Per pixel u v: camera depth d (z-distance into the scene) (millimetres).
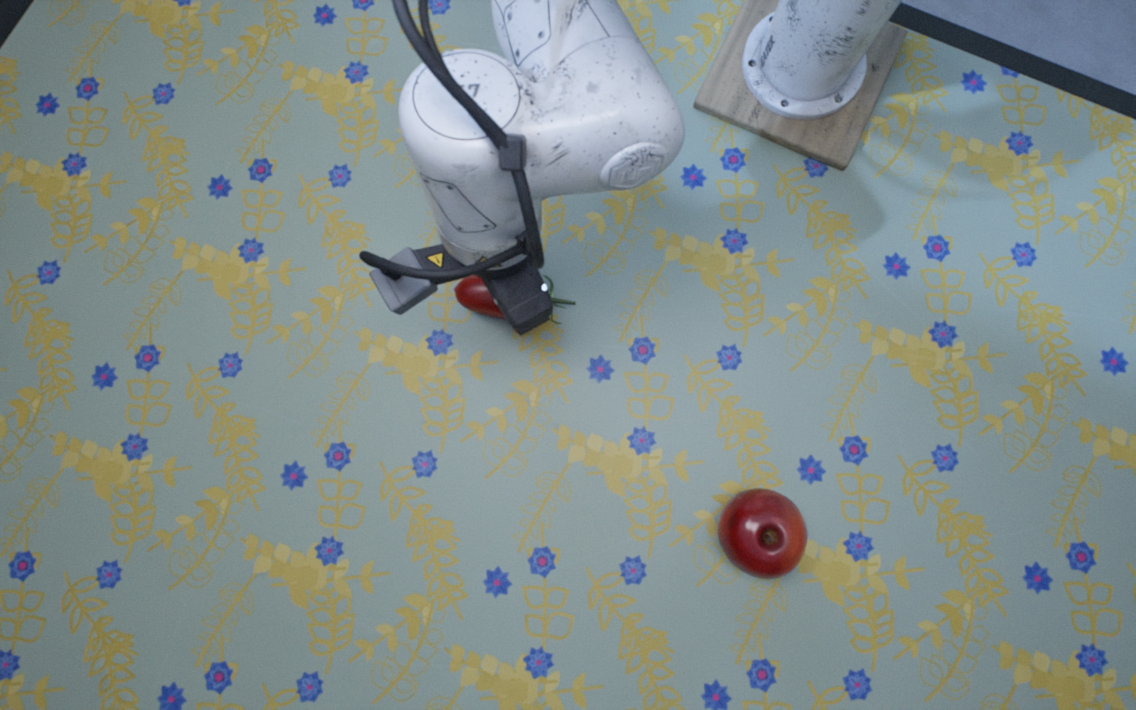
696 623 524
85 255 593
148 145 611
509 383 562
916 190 584
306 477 552
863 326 563
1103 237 572
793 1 489
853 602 524
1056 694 508
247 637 530
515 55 326
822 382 556
